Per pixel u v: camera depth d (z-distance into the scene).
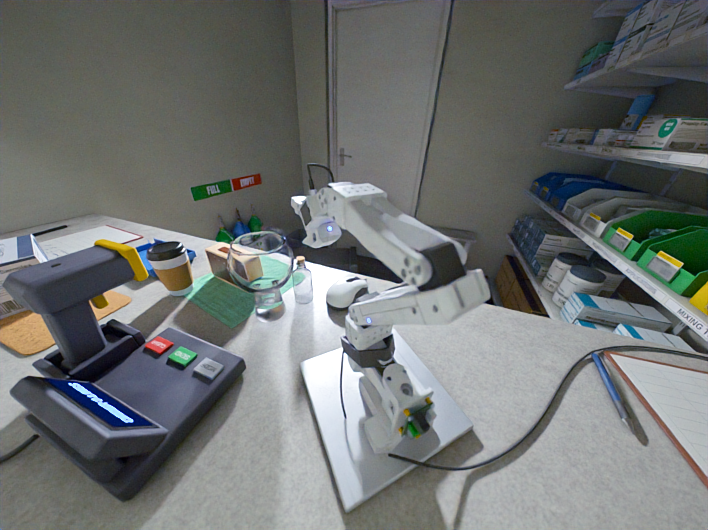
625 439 0.273
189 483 0.228
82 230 0.765
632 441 0.271
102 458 0.187
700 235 0.607
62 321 0.269
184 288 0.476
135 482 0.211
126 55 0.917
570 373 0.350
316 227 0.301
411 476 0.239
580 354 0.381
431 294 0.148
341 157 2.125
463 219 1.939
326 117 1.954
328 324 0.426
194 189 1.291
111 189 0.962
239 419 0.282
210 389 0.283
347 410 0.286
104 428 0.196
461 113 1.618
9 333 0.379
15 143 0.717
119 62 0.902
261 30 1.490
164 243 0.461
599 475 0.242
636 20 0.878
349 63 1.770
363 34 1.657
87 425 0.196
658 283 0.600
